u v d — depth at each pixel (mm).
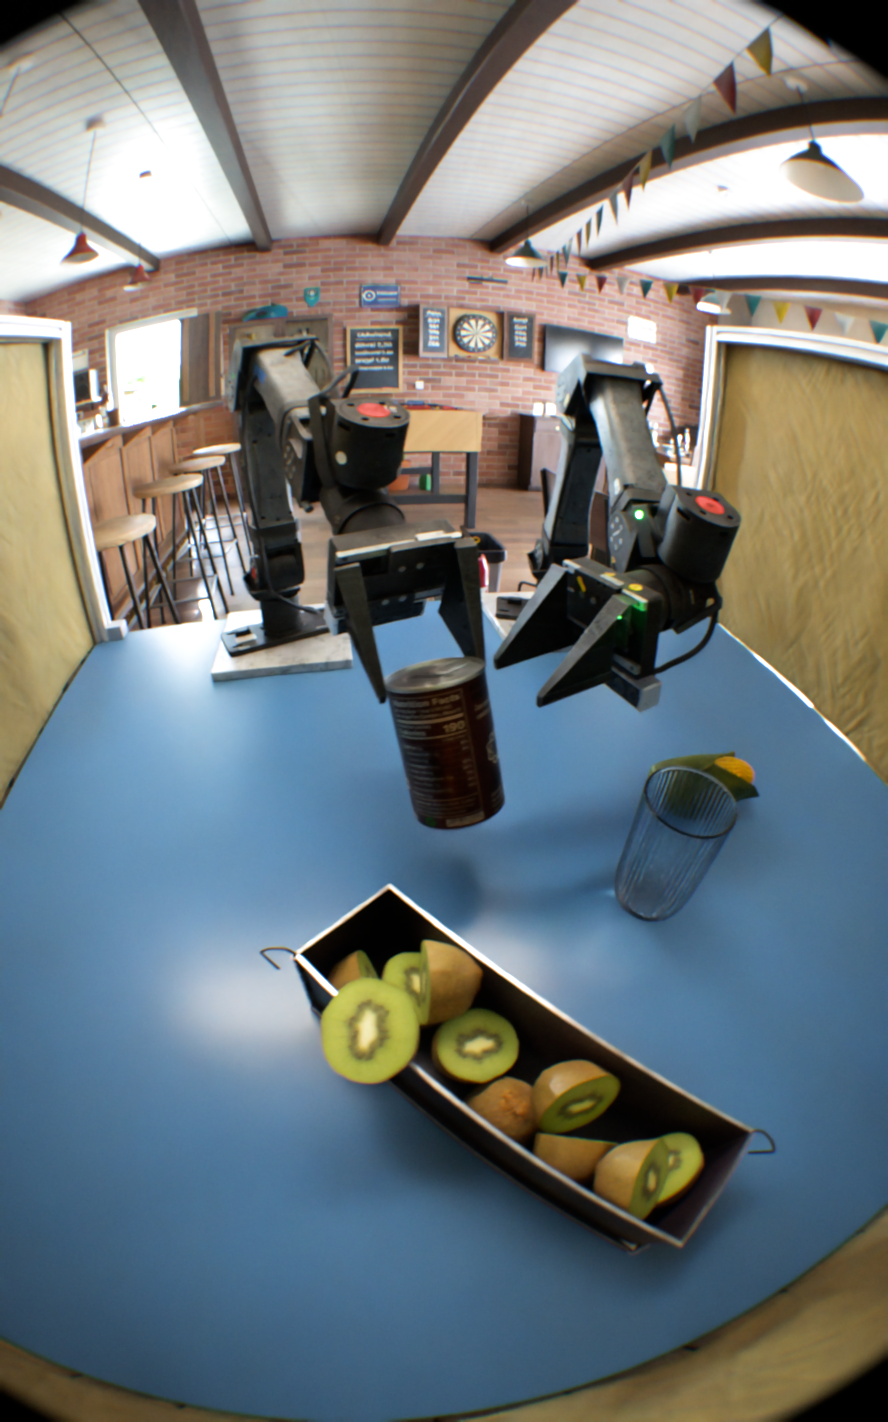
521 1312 158
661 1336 116
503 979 307
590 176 1944
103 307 3504
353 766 584
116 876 443
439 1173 252
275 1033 336
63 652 722
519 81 933
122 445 2332
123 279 3377
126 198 1770
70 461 645
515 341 4512
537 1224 215
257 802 535
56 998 327
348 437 372
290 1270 183
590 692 710
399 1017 245
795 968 352
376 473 398
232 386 568
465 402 4963
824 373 498
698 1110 220
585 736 630
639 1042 324
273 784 558
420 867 473
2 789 516
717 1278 146
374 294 4102
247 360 524
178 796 537
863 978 324
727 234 2160
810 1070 269
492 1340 139
